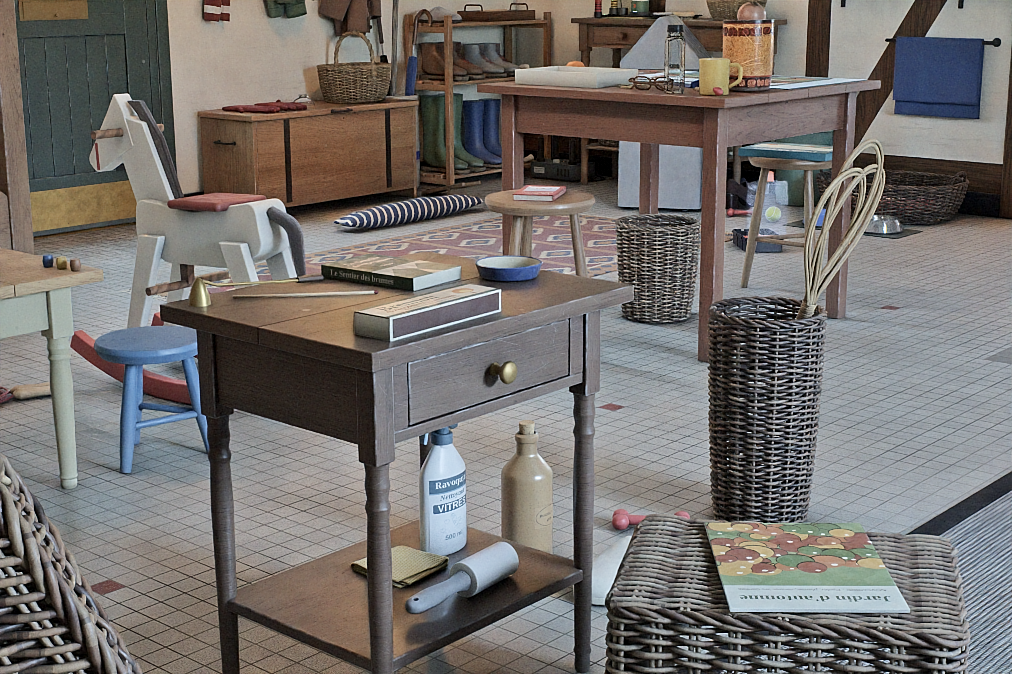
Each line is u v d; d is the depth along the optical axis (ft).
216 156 21.178
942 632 5.546
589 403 7.077
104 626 4.382
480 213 21.623
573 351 6.936
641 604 5.800
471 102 25.049
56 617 4.107
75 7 19.645
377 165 22.425
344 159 21.903
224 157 21.061
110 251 18.815
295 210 21.997
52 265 9.916
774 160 15.634
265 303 6.645
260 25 22.017
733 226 20.394
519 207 12.723
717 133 12.777
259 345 6.427
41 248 19.050
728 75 12.817
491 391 6.534
